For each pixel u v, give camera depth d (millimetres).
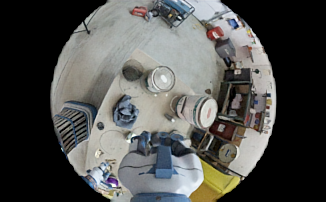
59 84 562
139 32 1014
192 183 57
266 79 1091
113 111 333
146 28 1048
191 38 1441
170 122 501
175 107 501
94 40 747
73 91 711
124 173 62
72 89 700
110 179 302
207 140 1382
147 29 1057
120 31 891
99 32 750
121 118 347
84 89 792
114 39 880
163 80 326
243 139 1258
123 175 60
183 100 460
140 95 412
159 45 1174
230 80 1867
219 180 515
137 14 903
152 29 1091
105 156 343
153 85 310
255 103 1202
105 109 343
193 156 85
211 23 1441
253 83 1510
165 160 62
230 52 1556
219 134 1604
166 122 489
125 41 953
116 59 941
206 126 366
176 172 61
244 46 1350
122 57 972
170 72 335
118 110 362
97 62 832
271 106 834
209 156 1742
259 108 1172
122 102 334
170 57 1273
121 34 908
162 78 324
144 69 408
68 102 597
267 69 1047
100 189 214
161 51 1198
